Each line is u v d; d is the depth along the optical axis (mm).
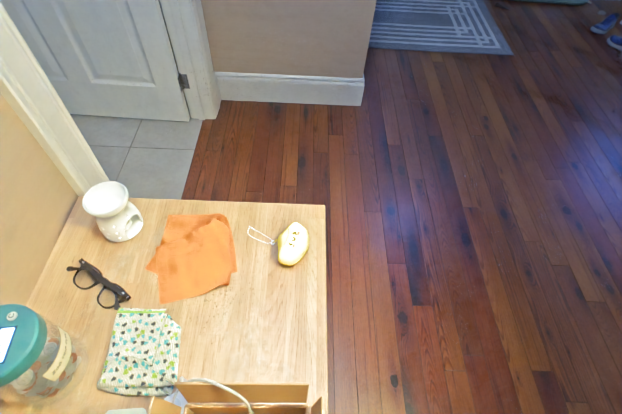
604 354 1459
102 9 1628
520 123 2261
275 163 1974
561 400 1353
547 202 1901
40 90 709
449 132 2183
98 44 1762
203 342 680
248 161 1974
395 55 2641
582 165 2070
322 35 1946
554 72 2602
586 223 1833
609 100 2435
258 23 1899
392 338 1456
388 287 1583
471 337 1472
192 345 676
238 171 1930
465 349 1443
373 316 1505
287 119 2185
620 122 2306
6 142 653
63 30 1713
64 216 818
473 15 3026
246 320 708
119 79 1920
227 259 769
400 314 1515
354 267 1632
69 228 810
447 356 1425
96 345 669
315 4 1819
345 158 2019
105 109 2073
